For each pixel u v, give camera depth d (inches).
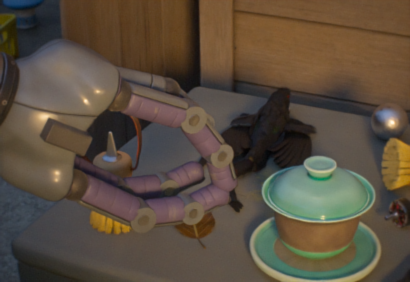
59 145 21.94
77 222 32.47
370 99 51.12
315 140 38.38
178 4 62.04
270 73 53.40
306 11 50.48
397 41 48.78
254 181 35.14
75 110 22.39
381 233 31.45
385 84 50.27
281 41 52.12
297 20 51.18
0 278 77.21
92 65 22.72
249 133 37.96
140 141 30.79
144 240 31.32
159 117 23.90
